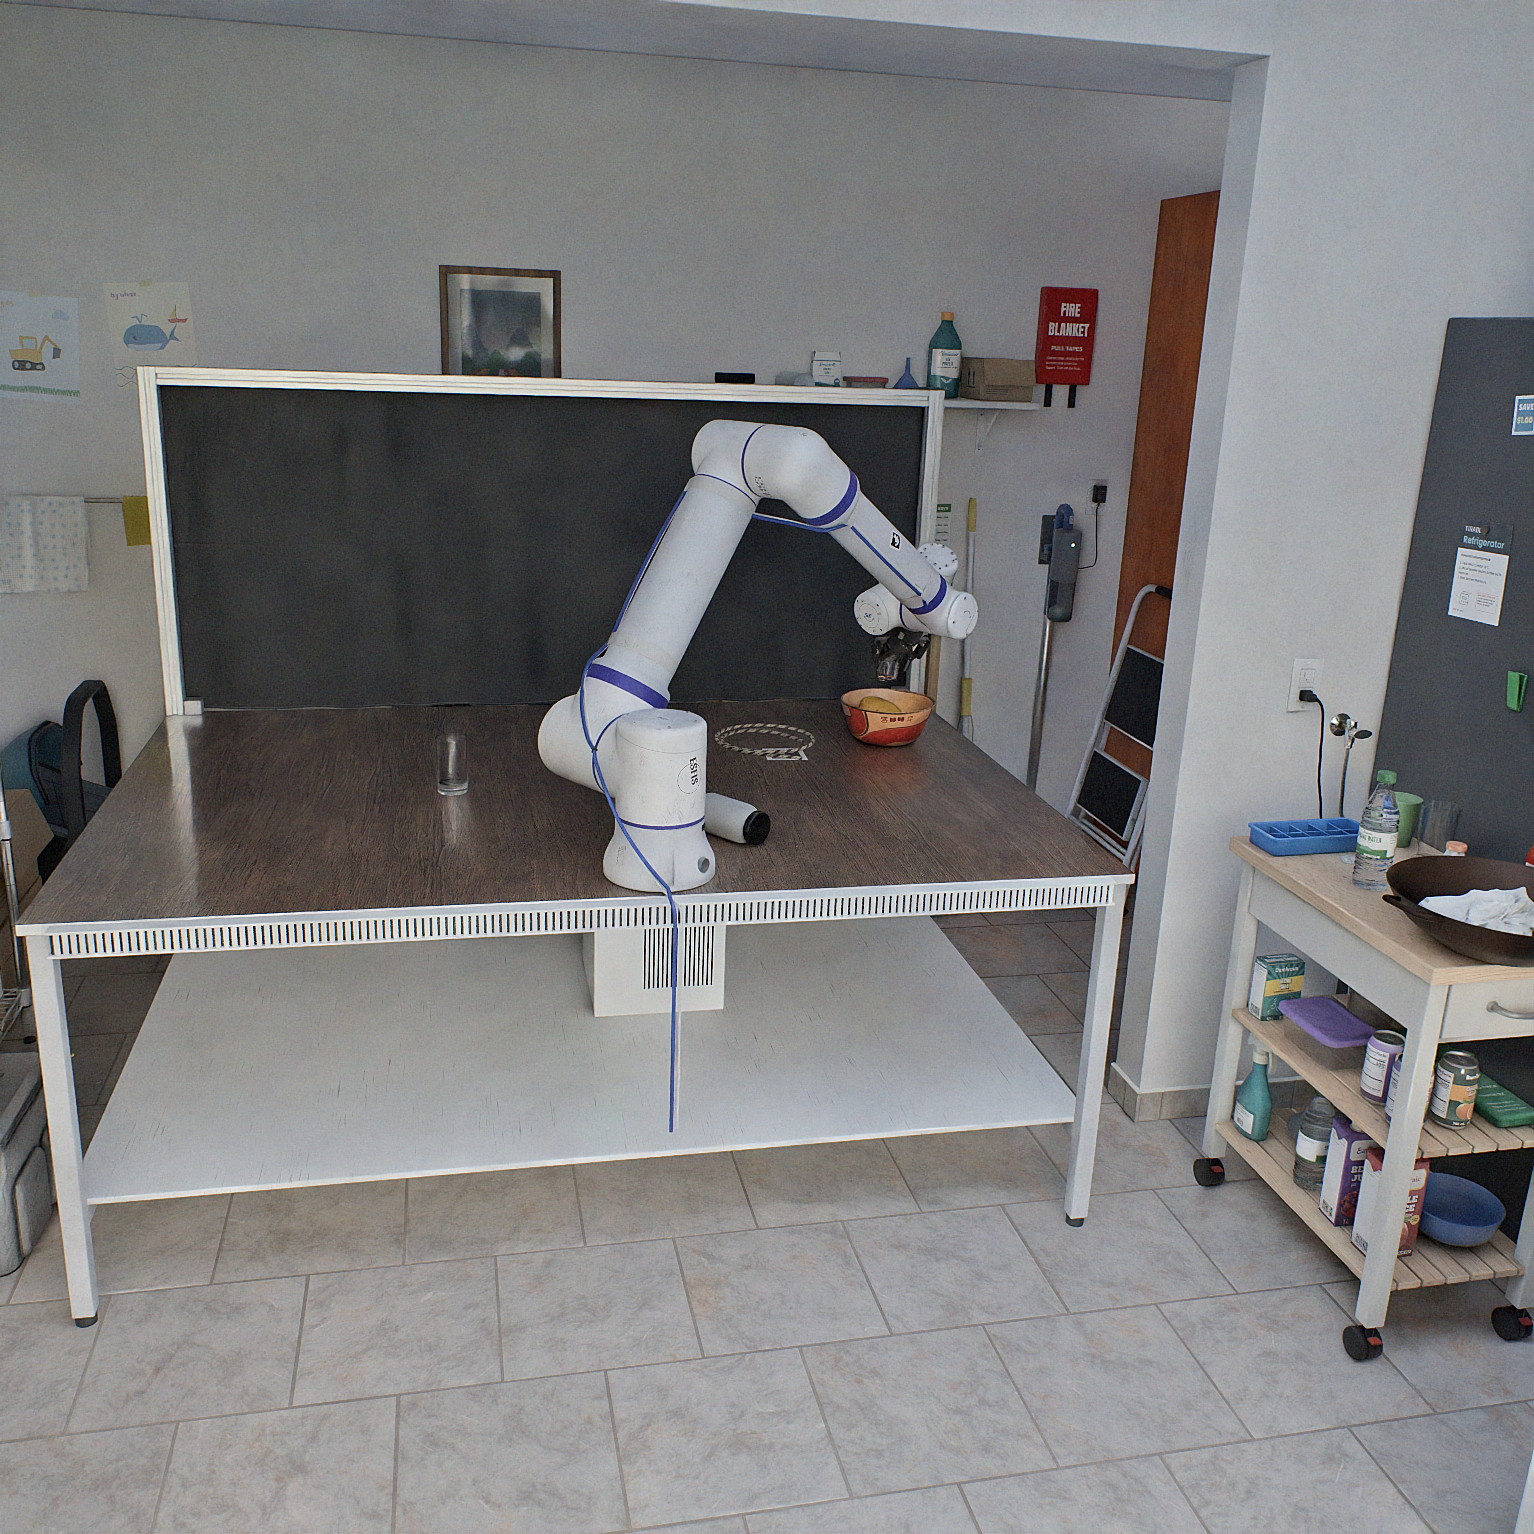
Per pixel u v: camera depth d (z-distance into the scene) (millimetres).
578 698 2566
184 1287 2563
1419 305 2807
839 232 4199
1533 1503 1879
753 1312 2552
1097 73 3963
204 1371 2359
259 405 3288
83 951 2221
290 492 3362
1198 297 4173
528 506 3484
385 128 3862
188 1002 3124
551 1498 2131
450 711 3529
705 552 2596
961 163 4217
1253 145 2661
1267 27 2576
